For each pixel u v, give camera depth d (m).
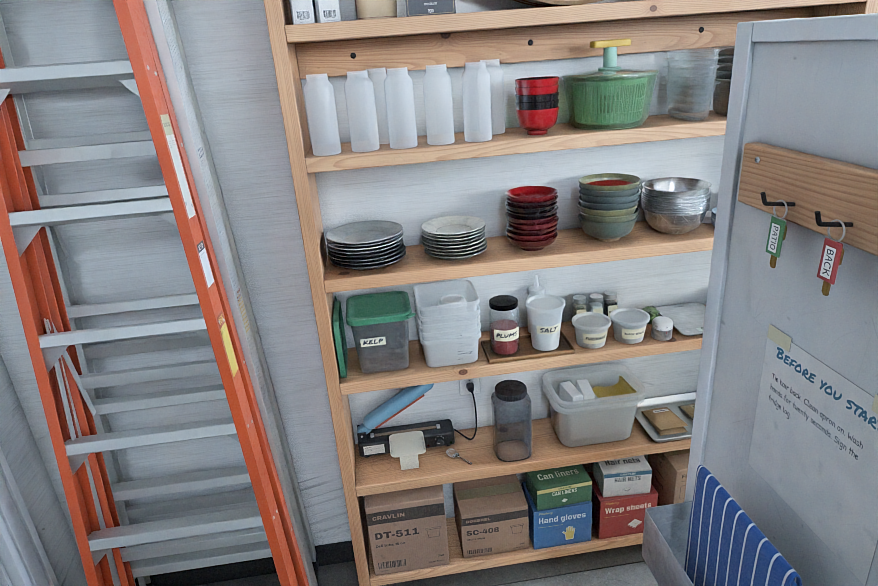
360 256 1.635
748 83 0.709
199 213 1.537
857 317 0.587
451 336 1.830
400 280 1.672
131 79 1.350
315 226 1.593
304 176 1.532
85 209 1.393
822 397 0.646
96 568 1.747
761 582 0.675
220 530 1.699
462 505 2.087
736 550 0.719
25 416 1.926
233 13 1.581
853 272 0.586
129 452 2.026
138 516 2.045
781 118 0.662
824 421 0.647
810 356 0.658
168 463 2.061
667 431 2.055
